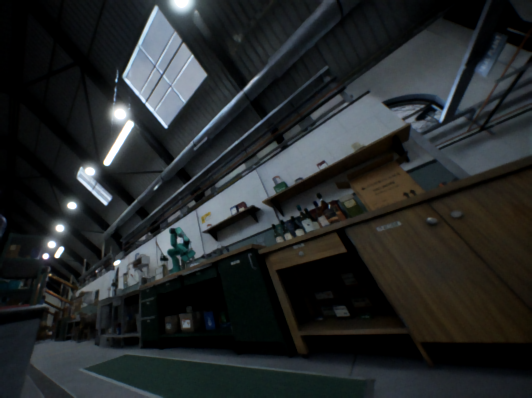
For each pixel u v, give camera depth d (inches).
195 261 120.46
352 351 45.40
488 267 30.33
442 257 33.89
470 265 31.58
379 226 41.04
